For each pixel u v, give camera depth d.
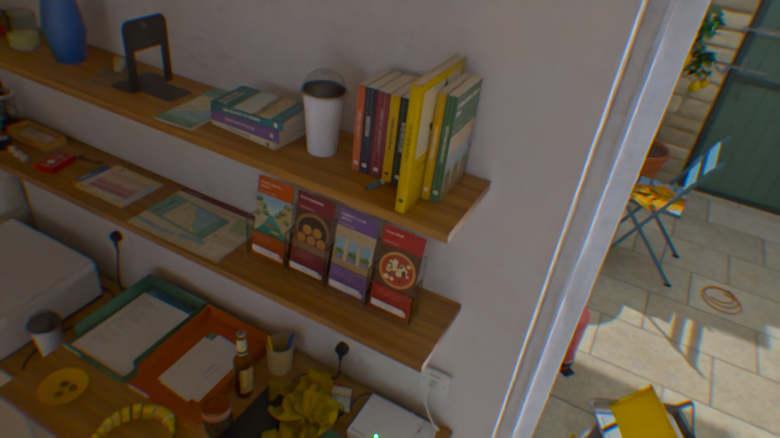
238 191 1.536
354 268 1.280
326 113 1.092
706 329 3.098
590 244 1.395
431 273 1.335
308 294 1.307
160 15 1.304
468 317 1.343
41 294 1.781
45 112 1.811
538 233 1.147
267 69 1.292
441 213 1.024
